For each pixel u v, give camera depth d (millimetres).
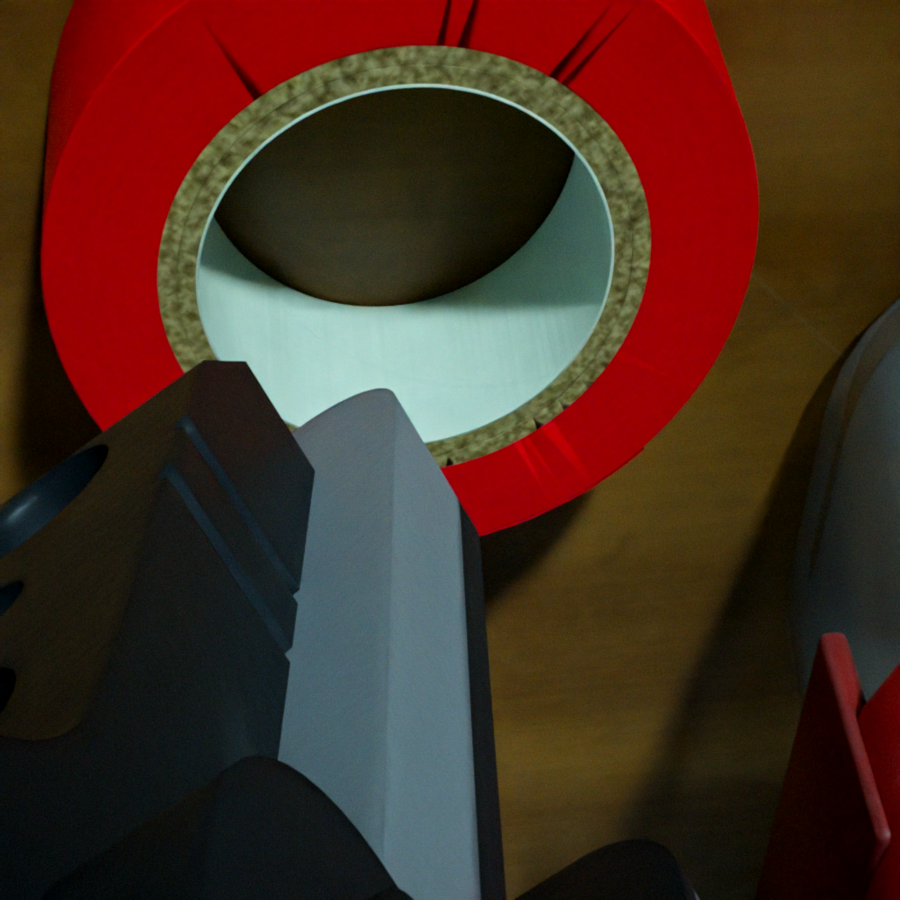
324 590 62
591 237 181
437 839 50
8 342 195
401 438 71
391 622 57
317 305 196
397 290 198
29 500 68
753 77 185
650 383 185
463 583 69
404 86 157
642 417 188
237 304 185
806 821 187
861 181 196
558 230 190
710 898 292
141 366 174
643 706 255
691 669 250
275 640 59
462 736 58
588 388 184
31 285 191
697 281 176
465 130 185
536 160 188
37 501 68
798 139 191
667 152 165
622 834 276
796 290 205
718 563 236
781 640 249
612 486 223
